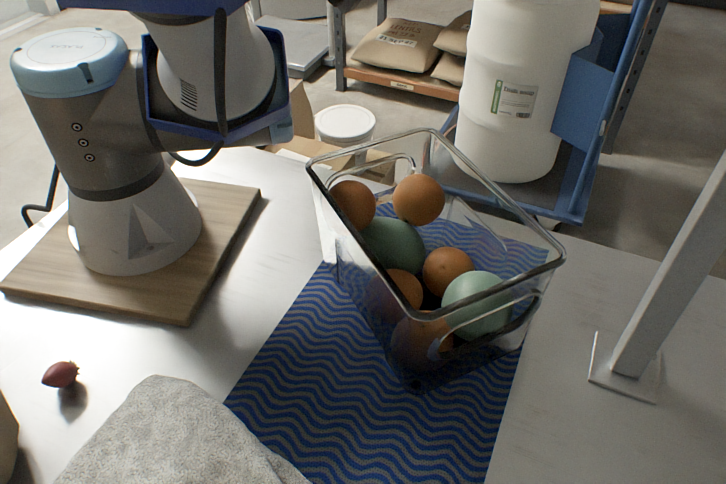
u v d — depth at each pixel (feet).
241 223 1.957
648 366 1.566
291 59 8.686
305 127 6.395
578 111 5.271
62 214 2.035
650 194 6.797
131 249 1.712
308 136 6.510
